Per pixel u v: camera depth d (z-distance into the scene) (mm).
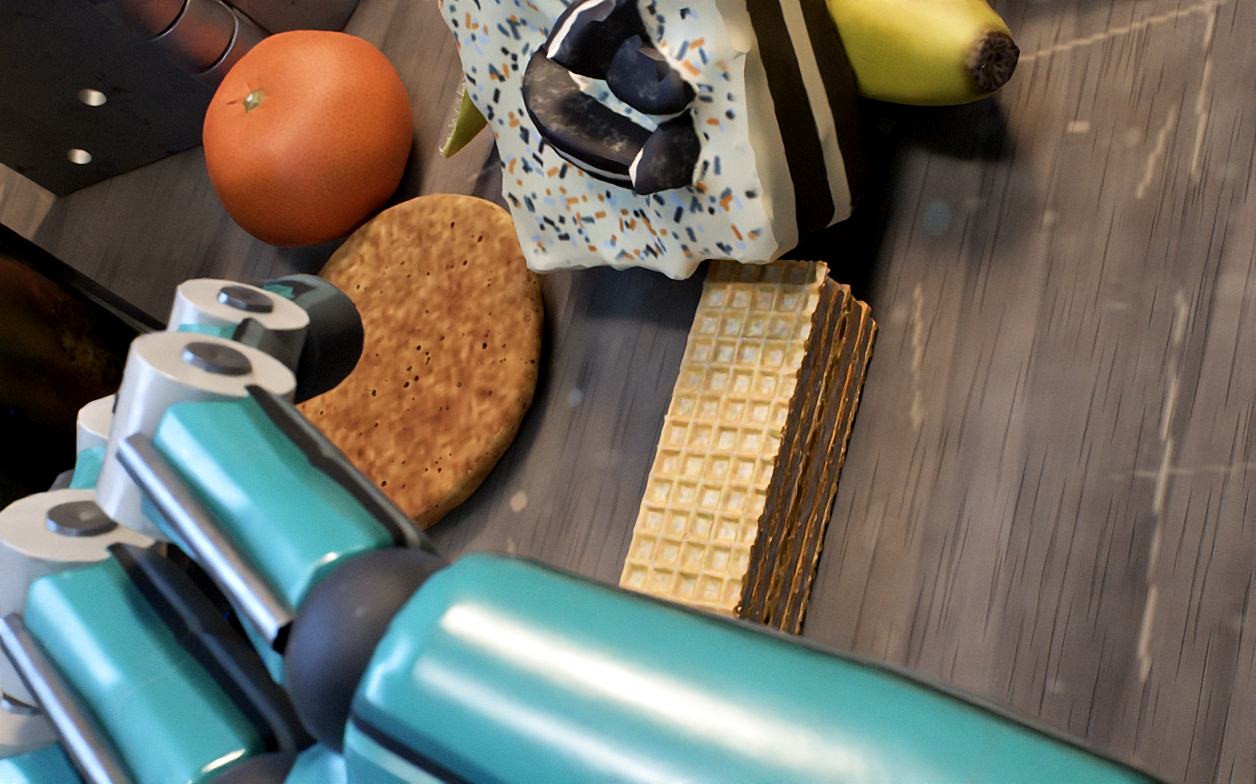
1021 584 322
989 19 335
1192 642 302
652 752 74
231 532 92
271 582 87
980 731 74
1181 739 297
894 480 343
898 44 339
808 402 338
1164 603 307
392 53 466
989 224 354
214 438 96
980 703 76
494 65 361
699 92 322
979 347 344
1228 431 313
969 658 322
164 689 97
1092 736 305
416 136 449
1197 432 316
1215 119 337
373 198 430
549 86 340
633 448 378
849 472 349
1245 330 318
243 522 91
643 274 395
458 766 76
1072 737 76
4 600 109
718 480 334
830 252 371
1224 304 322
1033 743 74
